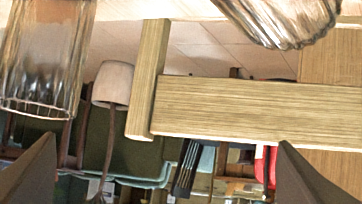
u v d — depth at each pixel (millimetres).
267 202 1726
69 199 7451
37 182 139
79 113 4286
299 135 653
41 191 143
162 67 754
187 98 712
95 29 2826
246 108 683
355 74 1512
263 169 1704
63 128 3910
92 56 3413
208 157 4362
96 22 2703
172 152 3838
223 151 3083
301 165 143
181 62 3269
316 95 659
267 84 683
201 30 2617
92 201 3325
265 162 1683
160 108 720
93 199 3328
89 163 4119
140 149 3953
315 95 659
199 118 699
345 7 334
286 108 667
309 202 129
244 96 688
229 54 2956
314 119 652
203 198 6558
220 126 688
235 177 3047
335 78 1536
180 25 2585
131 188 7033
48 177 151
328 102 652
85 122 4115
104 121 4160
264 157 1713
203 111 700
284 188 152
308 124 653
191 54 3064
